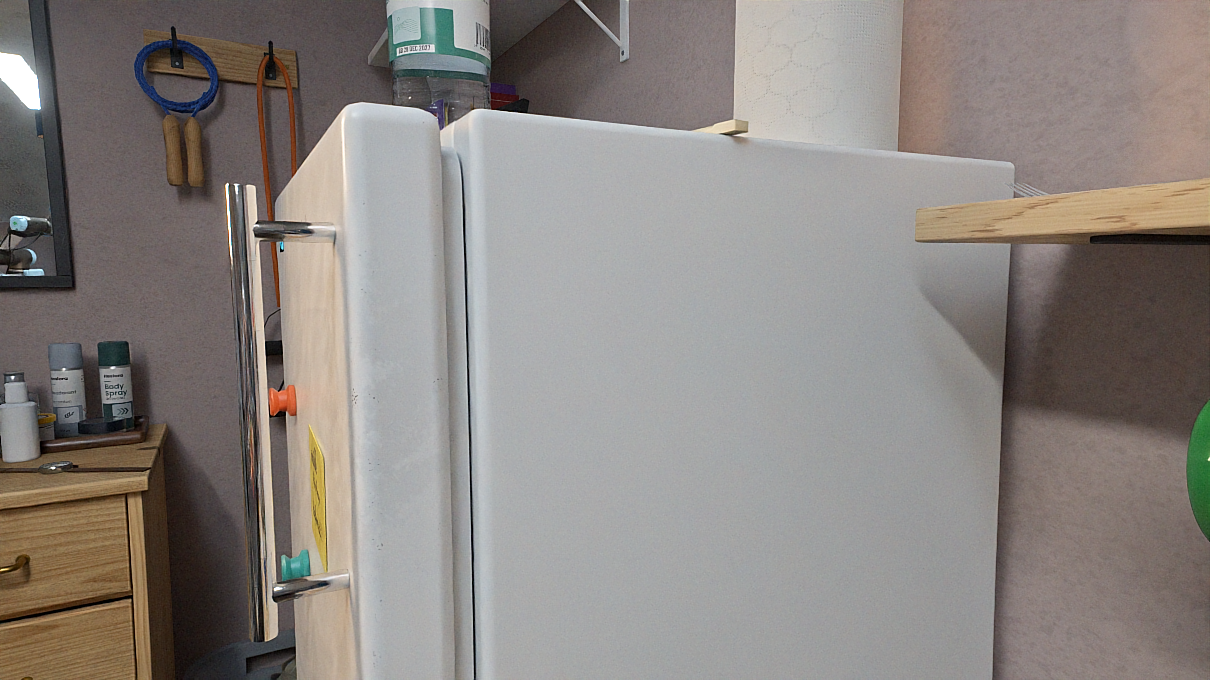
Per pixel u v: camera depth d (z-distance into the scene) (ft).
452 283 1.120
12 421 3.756
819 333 1.442
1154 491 1.568
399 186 1.032
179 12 4.644
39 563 3.371
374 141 1.011
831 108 1.485
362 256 1.020
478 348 1.117
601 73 3.643
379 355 1.039
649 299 1.246
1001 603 1.886
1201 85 1.463
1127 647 1.635
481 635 1.170
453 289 1.121
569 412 1.192
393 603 1.080
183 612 4.941
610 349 1.218
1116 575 1.643
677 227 1.261
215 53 4.704
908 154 1.522
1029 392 1.788
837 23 1.468
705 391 1.320
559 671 1.225
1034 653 1.819
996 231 1.254
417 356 1.065
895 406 1.564
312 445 1.560
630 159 1.205
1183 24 1.485
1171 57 1.504
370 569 1.065
